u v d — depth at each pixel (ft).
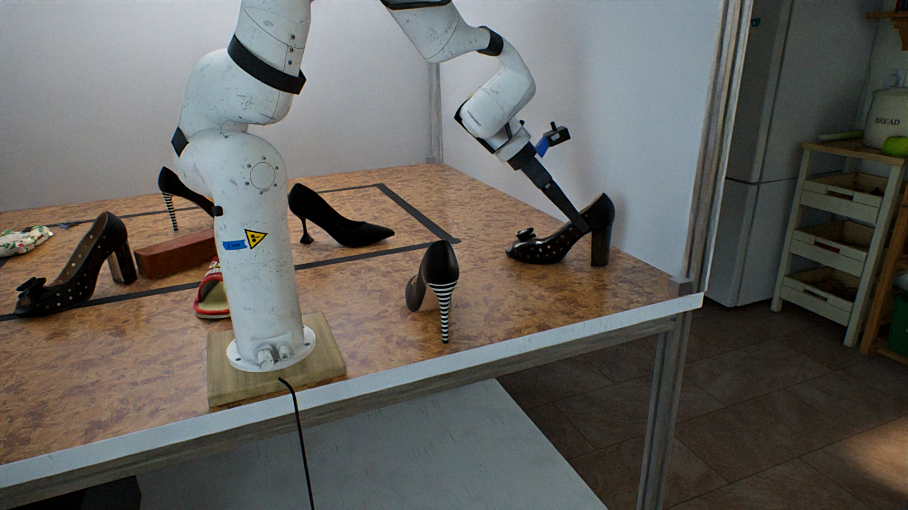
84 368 2.638
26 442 2.148
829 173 8.869
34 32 4.953
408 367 2.587
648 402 7.042
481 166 5.778
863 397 7.002
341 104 6.192
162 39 5.340
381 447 5.310
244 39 2.161
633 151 3.572
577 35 3.907
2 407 2.366
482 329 2.873
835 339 8.323
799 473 5.841
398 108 6.457
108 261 3.578
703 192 2.970
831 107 8.370
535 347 2.851
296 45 2.236
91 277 3.348
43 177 5.347
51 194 5.420
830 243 8.099
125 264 3.536
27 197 5.352
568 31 3.996
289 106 2.314
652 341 8.431
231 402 2.349
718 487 5.696
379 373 2.536
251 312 2.403
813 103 8.200
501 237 4.189
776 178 8.453
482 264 3.700
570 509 4.545
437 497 4.708
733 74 2.747
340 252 3.995
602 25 3.643
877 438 6.300
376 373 2.531
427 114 6.616
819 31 7.764
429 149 6.777
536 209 4.841
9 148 5.168
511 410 5.776
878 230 7.461
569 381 7.523
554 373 7.712
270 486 4.884
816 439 6.315
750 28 7.868
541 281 3.413
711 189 2.953
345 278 3.550
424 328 2.902
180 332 2.943
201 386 2.467
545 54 4.321
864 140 7.794
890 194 7.249
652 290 3.246
